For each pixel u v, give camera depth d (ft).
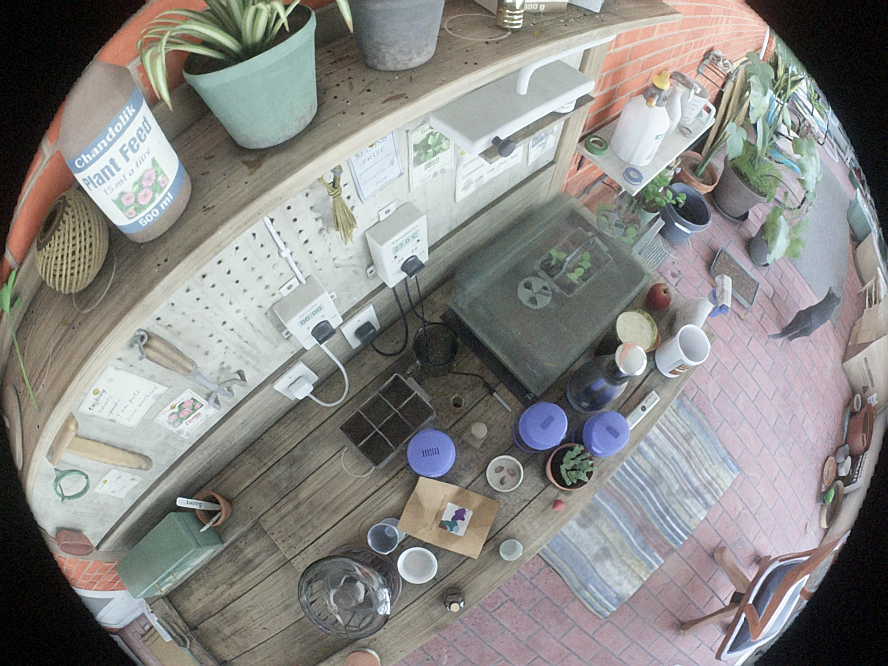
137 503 2.004
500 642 4.567
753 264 6.596
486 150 1.870
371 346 2.795
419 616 2.316
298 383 2.426
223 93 0.669
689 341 2.753
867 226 6.220
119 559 2.186
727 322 6.162
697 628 4.128
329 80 0.988
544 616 4.693
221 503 2.331
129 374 1.354
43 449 0.653
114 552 2.052
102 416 1.338
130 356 1.307
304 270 1.845
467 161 2.108
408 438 2.554
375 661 2.065
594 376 2.342
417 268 2.213
